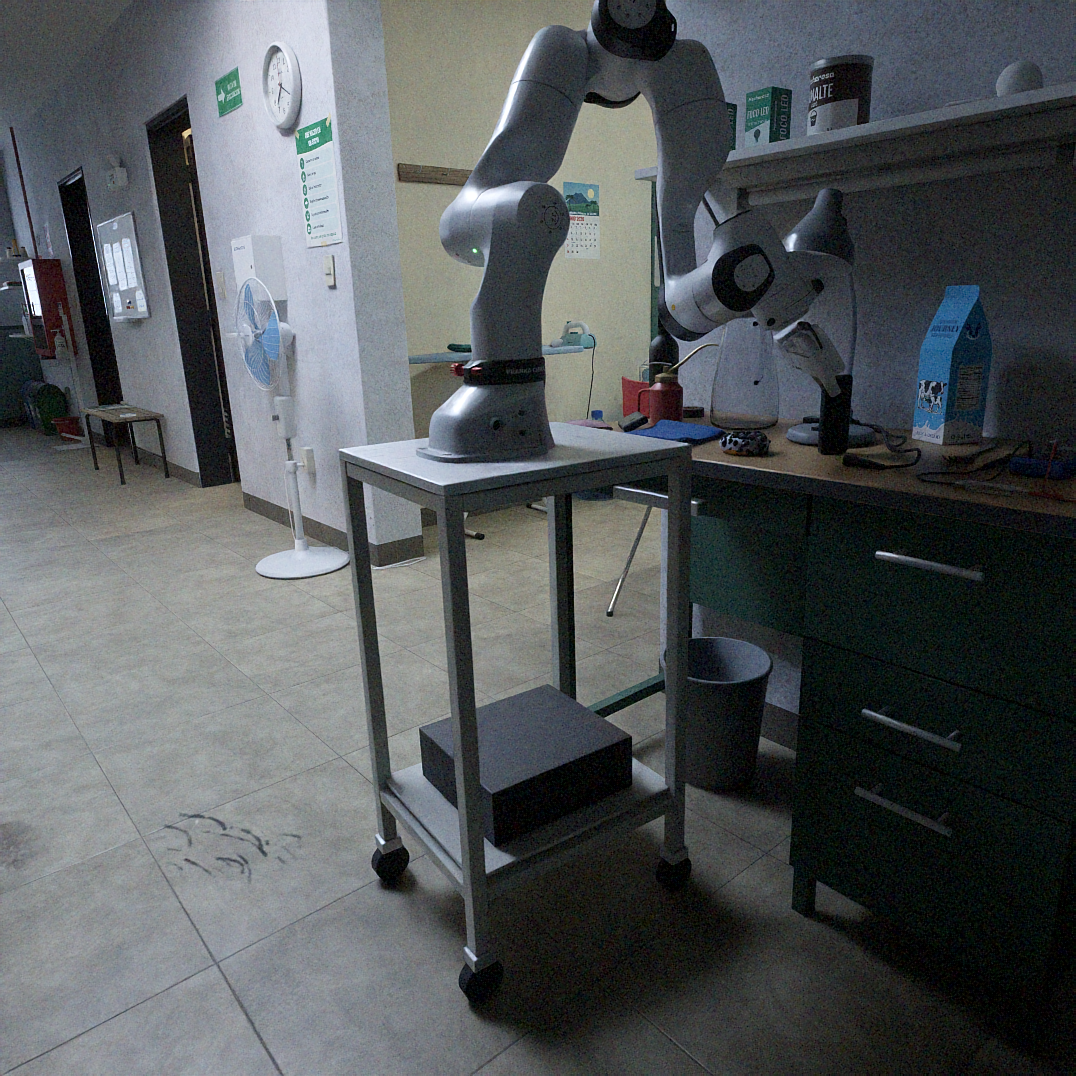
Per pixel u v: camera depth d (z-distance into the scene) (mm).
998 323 1405
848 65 1375
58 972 1352
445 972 1326
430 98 3628
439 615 2879
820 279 1288
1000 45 1318
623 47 1125
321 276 3300
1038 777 1043
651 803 1417
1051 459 1077
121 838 1697
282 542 3871
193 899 1512
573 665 1816
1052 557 976
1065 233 1302
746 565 1875
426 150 3665
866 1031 1194
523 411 1205
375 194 3110
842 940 1365
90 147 5478
